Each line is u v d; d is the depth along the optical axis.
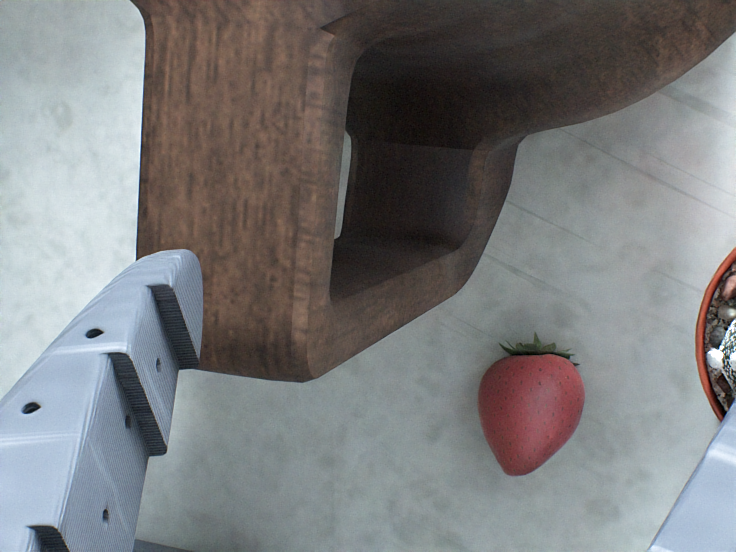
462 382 0.312
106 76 0.330
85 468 0.108
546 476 0.309
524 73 0.206
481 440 0.312
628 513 0.304
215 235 0.144
